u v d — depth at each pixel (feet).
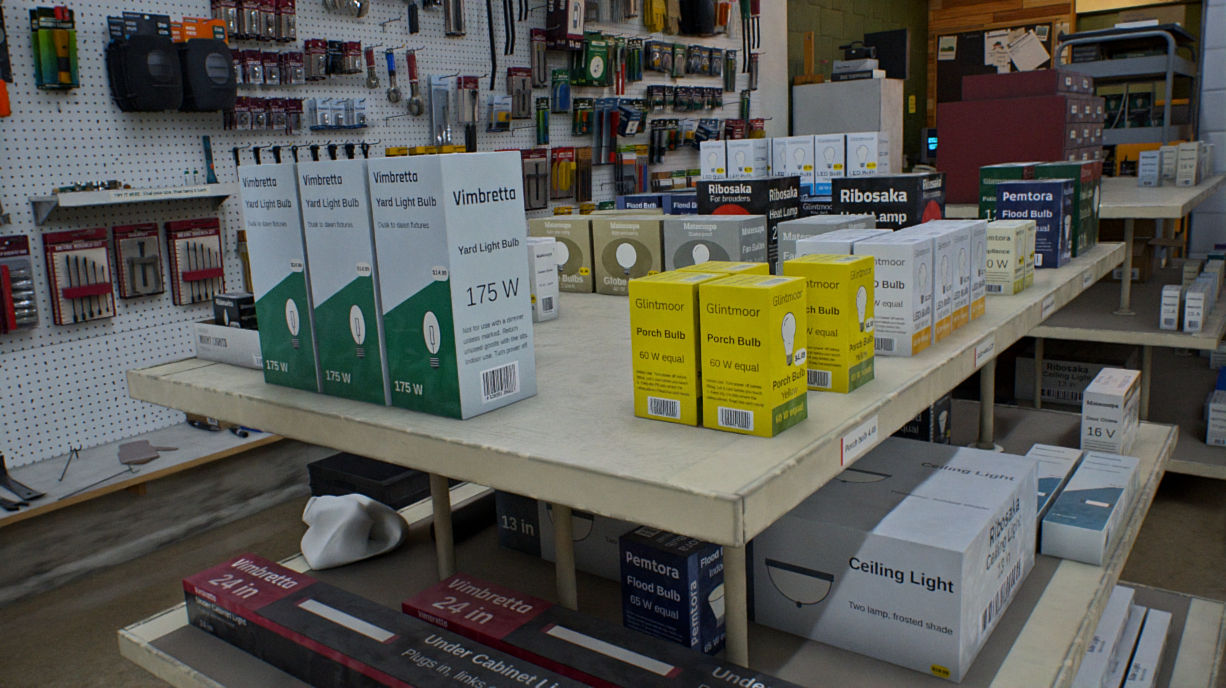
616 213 5.096
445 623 3.393
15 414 8.561
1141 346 12.702
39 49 8.393
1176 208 8.039
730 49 18.362
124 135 9.149
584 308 4.337
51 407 8.805
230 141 10.048
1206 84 15.012
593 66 14.296
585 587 4.015
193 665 3.542
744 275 2.436
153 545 8.711
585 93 14.843
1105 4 42.930
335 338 2.850
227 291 10.157
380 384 2.760
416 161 2.489
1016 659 3.294
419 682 2.983
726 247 4.241
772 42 20.075
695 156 17.632
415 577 4.196
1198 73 15.088
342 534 4.295
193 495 8.992
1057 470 4.660
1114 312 9.320
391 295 2.660
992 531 3.363
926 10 27.619
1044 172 5.181
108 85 8.991
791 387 2.337
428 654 3.150
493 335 2.637
